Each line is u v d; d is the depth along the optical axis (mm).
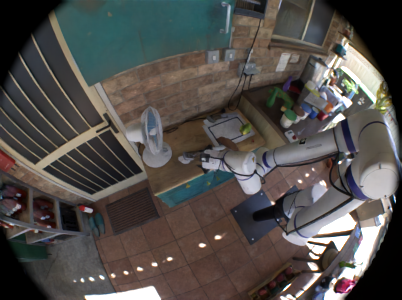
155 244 1356
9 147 397
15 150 454
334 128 315
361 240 565
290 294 952
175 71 746
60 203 1188
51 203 986
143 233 1409
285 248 1269
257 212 1370
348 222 1264
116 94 687
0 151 328
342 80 1958
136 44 326
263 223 1426
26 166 587
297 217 532
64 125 636
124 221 1451
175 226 1454
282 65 1017
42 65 308
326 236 1038
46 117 514
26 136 478
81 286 972
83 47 244
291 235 554
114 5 189
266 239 1347
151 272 1200
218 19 341
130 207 1531
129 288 1078
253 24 601
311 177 1665
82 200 1380
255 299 962
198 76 848
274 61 949
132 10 226
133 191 1633
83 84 527
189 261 1273
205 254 1308
